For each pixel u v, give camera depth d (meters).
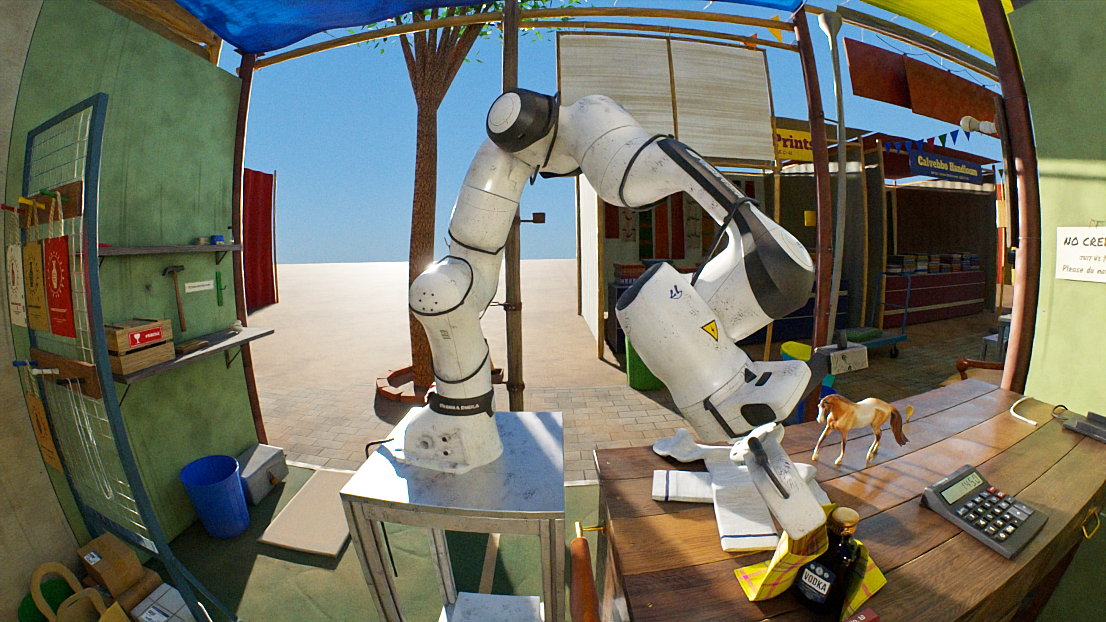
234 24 1.285
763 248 0.335
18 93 0.451
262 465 1.512
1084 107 0.397
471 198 0.642
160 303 1.190
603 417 2.683
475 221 0.643
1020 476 0.329
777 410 0.269
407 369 3.638
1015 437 0.432
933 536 0.314
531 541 1.411
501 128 0.545
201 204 1.452
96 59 0.737
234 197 1.698
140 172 1.062
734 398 0.306
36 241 0.472
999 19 0.599
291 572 1.039
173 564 0.598
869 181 4.432
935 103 1.854
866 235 4.145
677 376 0.337
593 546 1.371
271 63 1.762
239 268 1.739
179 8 1.360
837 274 1.926
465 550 1.337
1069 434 0.343
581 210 6.455
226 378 1.577
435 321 0.594
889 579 0.280
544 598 0.540
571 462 2.080
